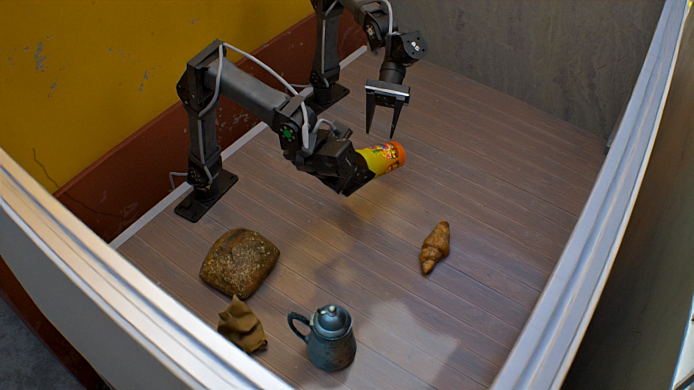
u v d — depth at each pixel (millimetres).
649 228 1539
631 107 613
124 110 1282
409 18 1789
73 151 1194
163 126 1404
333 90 1699
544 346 402
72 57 1075
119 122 1285
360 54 1876
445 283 1221
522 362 383
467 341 1117
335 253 1273
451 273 1240
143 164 1401
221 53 1025
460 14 1659
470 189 1430
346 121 1610
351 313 1161
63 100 1105
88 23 1070
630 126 586
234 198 1384
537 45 1559
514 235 1323
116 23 1137
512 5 1529
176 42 1331
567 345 392
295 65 1820
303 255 1266
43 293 730
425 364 1079
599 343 1439
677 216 1205
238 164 1471
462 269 1249
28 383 1723
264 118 1010
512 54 1634
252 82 1015
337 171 1012
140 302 419
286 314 1154
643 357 913
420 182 1443
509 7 1539
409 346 1108
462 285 1217
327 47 1483
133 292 426
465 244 1301
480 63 1729
